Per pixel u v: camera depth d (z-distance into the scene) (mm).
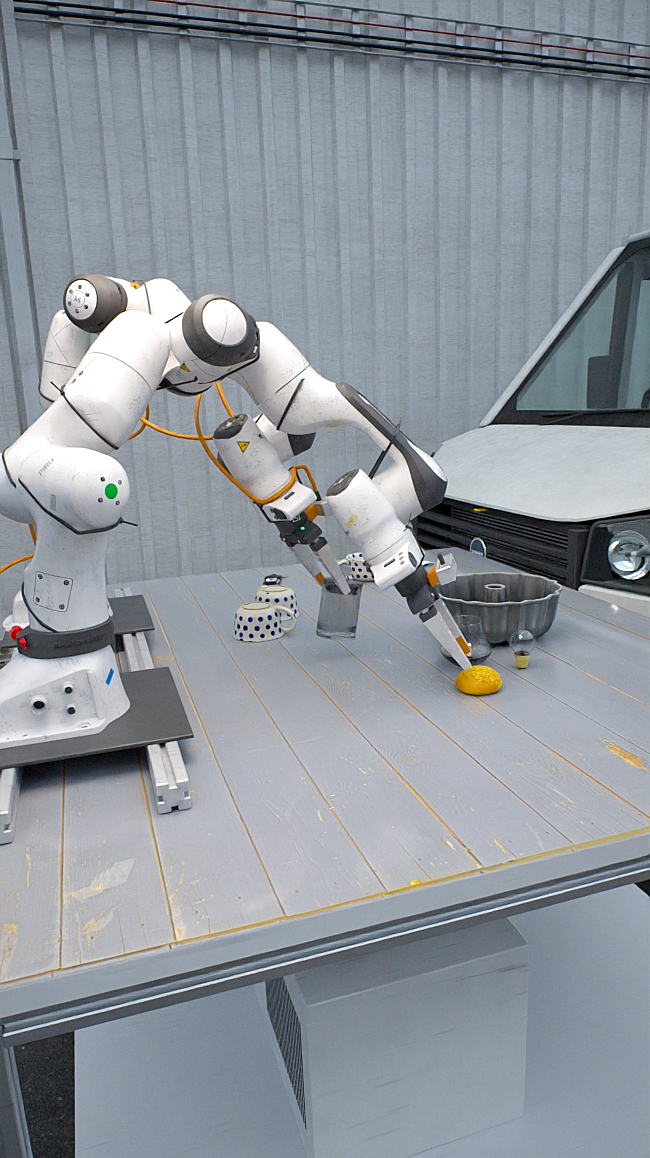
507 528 2569
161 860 829
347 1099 1038
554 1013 1341
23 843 872
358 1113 1049
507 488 2431
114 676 1105
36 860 838
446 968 1040
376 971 1039
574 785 948
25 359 3652
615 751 1031
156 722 1077
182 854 838
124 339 1075
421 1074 1069
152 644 1580
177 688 1330
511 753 1039
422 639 1538
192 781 1000
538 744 1062
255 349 1177
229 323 1090
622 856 836
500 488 2460
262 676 1370
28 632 1057
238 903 752
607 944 1502
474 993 1065
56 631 1041
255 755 1066
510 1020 1097
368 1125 1060
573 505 2095
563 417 2974
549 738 1078
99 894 775
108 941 706
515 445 2843
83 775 1029
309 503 1278
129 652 1407
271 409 1221
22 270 3567
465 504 2624
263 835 869
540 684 1277
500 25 4095
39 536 999
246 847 847
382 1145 1076
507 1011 1092
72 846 862
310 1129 1049
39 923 734
